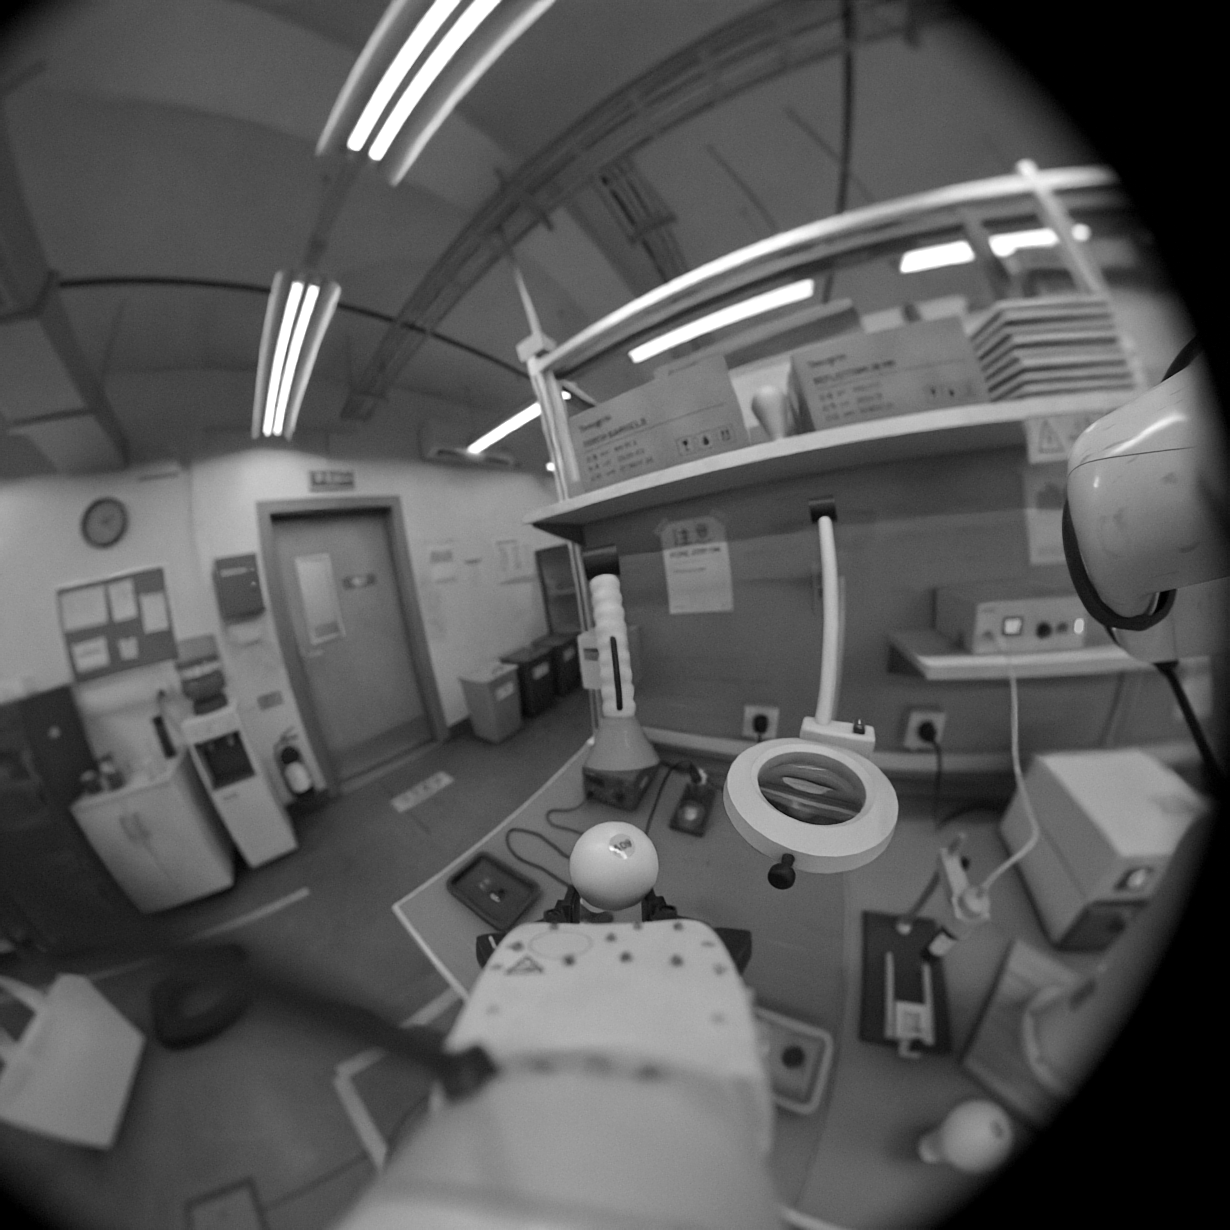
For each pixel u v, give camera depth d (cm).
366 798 182.0
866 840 8.1
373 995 57.0
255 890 97.7
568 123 37.7
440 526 262.1
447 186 54.1
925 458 19.2
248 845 113.1
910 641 23.8
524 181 49.4
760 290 77.0
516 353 211.4
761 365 42.1
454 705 262.7
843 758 14.4
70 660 78.4
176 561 126.9
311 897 99.5
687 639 62.5
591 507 54.6
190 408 123.8
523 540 336.0
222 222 48.2
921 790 21.6
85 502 84.2
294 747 161.4
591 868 13.8
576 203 79.1
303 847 133.6
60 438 53.0
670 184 59.0
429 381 231.7
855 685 35.3
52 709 58.4
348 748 209.4
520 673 267.4
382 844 138.2
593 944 8.0
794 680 45.2
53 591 72.5
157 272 50.9
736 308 90.5
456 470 276.9
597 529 74.5
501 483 318.8
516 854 51.1
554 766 189.9
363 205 68.5
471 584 283.1
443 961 30.1
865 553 31.7
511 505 327.8
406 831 148.0
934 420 10.7
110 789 68.9
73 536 80.6
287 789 162.1
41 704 52.0
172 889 71.7
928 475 19.5
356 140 24.1
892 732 28.8
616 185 47.7
